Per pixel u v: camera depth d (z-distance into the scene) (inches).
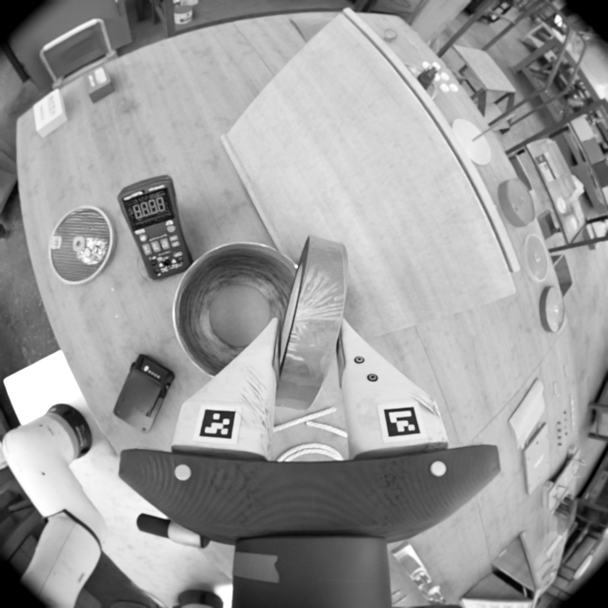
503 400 26.14
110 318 18.11
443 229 13.56
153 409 17.60
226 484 3.30
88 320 17.65
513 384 26.64
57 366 21.96
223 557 18.43
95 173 18.11
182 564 22.94
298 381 6.26
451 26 77.71
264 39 22.21
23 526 19.62
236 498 3.14
